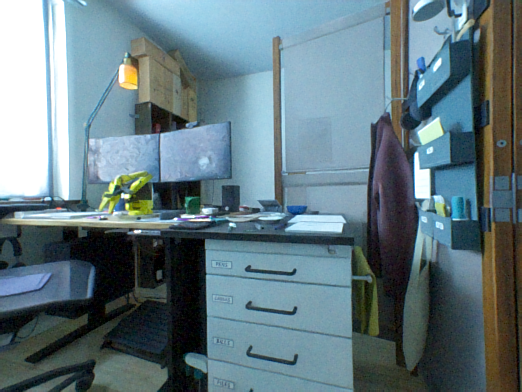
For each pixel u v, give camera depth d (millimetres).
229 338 681
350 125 1244
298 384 623
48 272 900
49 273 879
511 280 464
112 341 1249
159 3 1962
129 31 2147
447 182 628
